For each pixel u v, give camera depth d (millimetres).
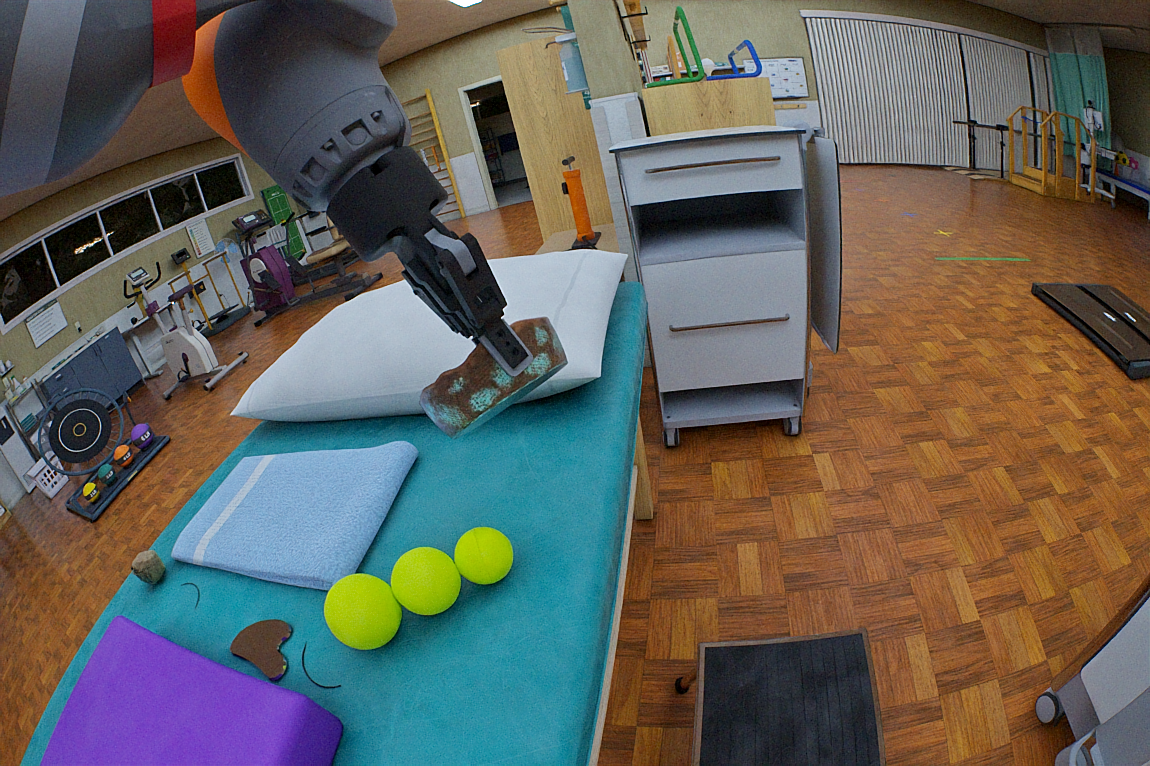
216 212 5793
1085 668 271
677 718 726
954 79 4187
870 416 1278
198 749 188
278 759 193
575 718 265
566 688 279
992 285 1780
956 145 4787
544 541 397
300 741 213
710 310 1115
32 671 799
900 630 716
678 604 948
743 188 932
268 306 4633
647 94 1320
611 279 730
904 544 881
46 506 2185
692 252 1041
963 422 1121
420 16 4231
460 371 326
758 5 4572
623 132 1364
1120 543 537
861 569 873
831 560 922
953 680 573
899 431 1186
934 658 631
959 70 4074
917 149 5083
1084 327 1198
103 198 3711
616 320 758
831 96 5048
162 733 193
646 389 1705
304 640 338
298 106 212
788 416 1245
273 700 229
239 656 320
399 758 241
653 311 1144
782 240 1003
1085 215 2630
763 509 1110
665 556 1070
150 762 168
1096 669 247
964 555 785
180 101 3300
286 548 418
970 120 4402
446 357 559
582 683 288
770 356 1153
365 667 310
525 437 534
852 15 4180
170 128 3883
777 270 1023
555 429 536
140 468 2176
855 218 3117
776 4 4490
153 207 4648
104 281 3941
